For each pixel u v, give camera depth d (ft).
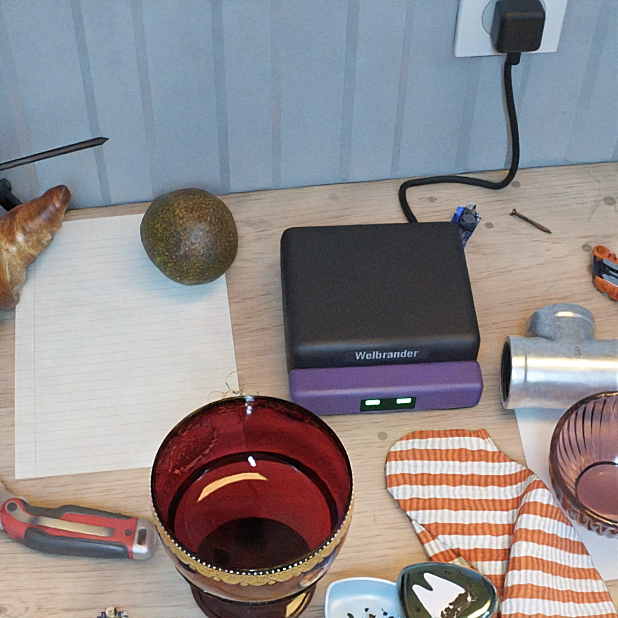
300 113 3.047
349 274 2.861
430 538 2.606
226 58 2.834
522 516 2.521
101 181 3.137
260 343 2.935
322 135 3.123
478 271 3.083
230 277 3.058
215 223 2.862
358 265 2.878
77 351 2.910
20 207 2.896
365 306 2.804
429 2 2.798
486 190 3.256
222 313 2.987
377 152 3.177
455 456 2.713
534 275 3.078
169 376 2.871
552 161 3.333
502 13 2.725
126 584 2.541
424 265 2.881
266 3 2.713
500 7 2.737
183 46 2.808
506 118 3.134
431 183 3.259
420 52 2.928
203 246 2.846
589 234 3.168
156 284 3.039
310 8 2.767
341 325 2.770
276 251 3.112
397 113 3.071
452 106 3.098
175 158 3.115
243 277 3.058
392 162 3.221
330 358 2.755
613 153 3.308
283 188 3.276
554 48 2.921
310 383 2.750
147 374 2.873
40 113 2.912
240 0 2.695
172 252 2.858
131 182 3.137
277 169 3.195
